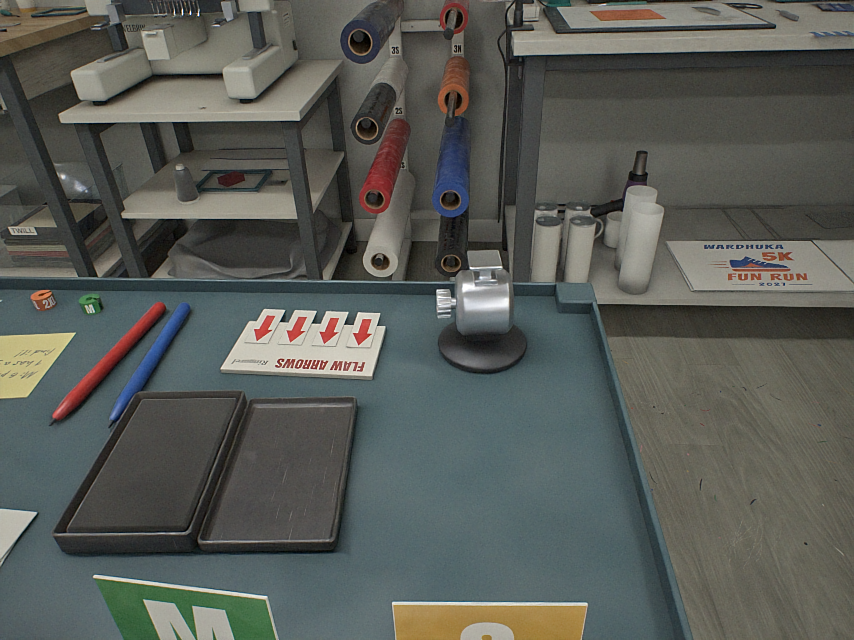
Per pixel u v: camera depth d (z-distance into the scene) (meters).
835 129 2.122
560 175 2.295
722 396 1.669
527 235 1.585
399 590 0.289
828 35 1.239
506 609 0.185
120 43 1.744
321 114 2.231
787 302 1.694
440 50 2.072
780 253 1.892
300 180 1.683
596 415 0.382
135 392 0.406
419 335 0.459
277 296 0.512
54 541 0.319
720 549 1.282
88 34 1.934
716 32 1.292
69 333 0.477
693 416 1.609
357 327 0.462
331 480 0.342
